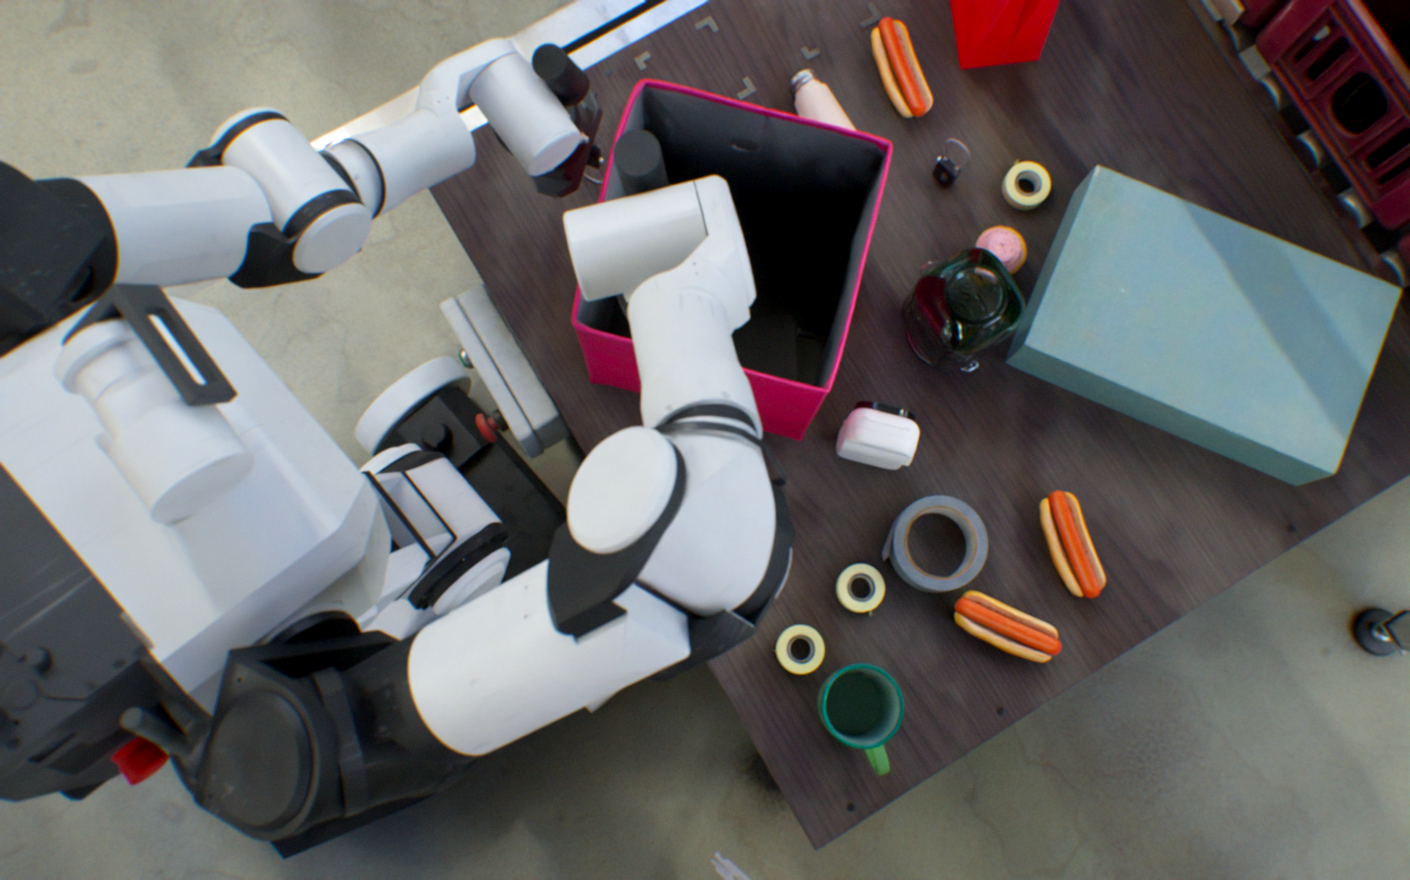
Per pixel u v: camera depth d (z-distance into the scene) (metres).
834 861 2.136
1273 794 2.181
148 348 0.787
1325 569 2.247
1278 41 1.645
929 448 1.599
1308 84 1.648
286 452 0.909
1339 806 2.182
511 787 2.137
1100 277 1.538
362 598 0.967
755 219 1.627
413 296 2.268
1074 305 1.531
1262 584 2.239
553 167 1.331
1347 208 1.682
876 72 1.679
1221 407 1.516
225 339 0.946
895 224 1.646
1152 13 1.706
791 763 1.530
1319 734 2.200
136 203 1.012
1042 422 1.610
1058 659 1.562
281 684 0.816
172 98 2.311
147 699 0.925
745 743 2.162
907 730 1.541
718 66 1.672
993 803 2.161
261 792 0.812
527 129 1.273
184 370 0.788
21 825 2.101
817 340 1.606
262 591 0.873
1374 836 2.176
